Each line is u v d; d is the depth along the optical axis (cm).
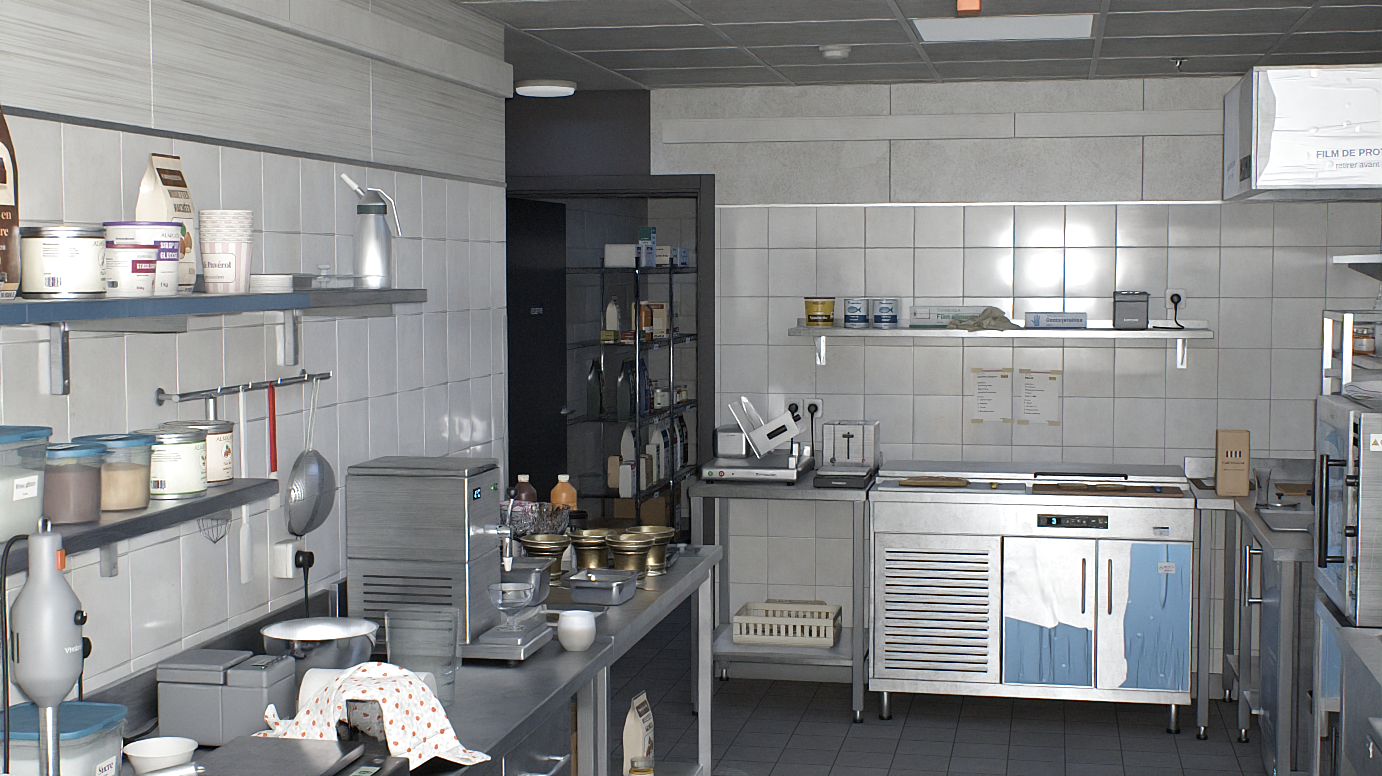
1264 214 723.0
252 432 390.7
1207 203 726.8
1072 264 739.0
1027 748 661.3
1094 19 557.5
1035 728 690.0
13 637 239.4
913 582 692.4
